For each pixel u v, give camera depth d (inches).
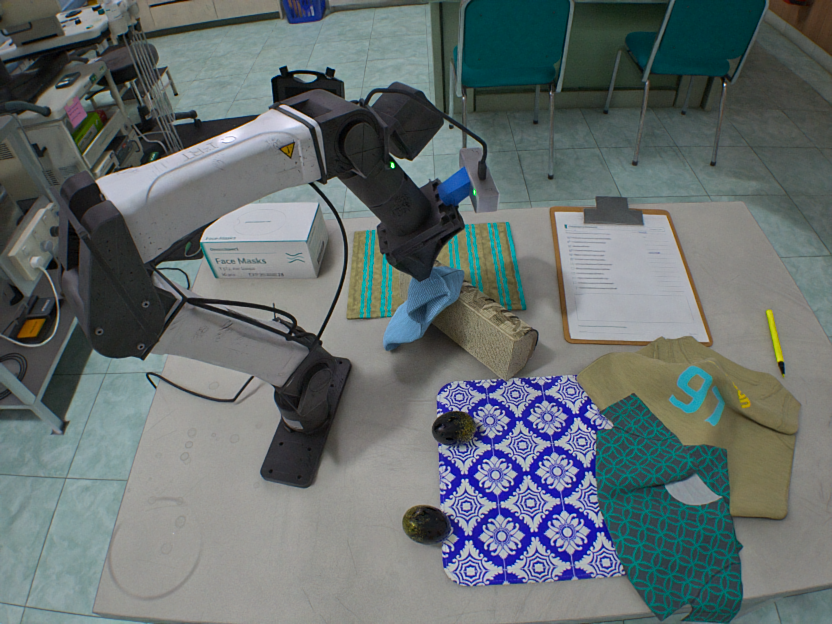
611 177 90.01
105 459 59.79
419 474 25.68
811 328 29.72
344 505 24.84
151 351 16.97
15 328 63.82
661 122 101.85
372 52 132.44
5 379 53.39
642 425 25.83
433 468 25.84
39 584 49.63
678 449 24.27
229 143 16.12
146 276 14.85
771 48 127.61
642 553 21.56
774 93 109.88
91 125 73.89
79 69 73.43
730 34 73.16
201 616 21.58
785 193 85.20
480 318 27.23
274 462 26.08
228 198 16.47
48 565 51.08
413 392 28.84
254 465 26.46
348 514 24.53
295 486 25.52
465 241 36.41
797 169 89.82
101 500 56.26
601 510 23.26
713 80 99.03
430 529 22.29
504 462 25.61
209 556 23.40
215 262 34.62
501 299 32.69
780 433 25.29
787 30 132.23
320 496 25.20
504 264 34.69
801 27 125.91
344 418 28.02
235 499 25.27
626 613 20.72
